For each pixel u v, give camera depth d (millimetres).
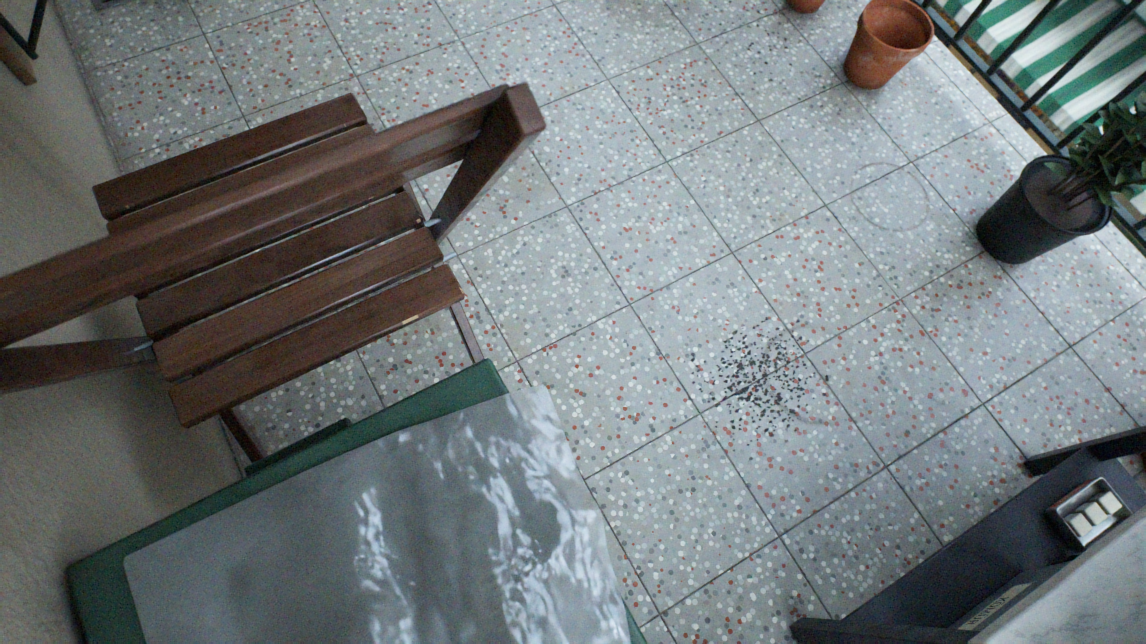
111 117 1364
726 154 1452
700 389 1242
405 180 568
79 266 379
